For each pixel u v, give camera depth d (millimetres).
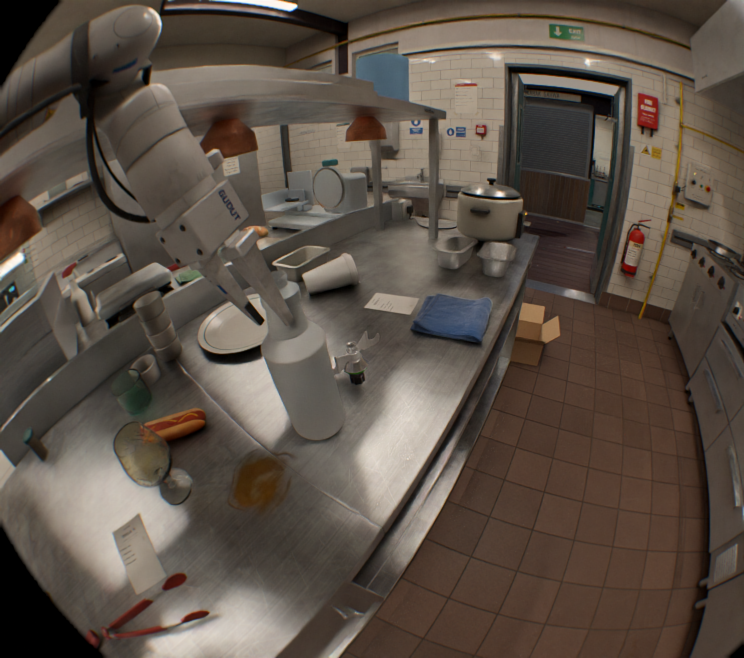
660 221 1837
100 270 1278
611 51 1322
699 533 608
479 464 1235
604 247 2389
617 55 1315
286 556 238
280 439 392
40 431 204
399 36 2060
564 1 1256
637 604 463
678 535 664
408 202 1434
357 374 486
